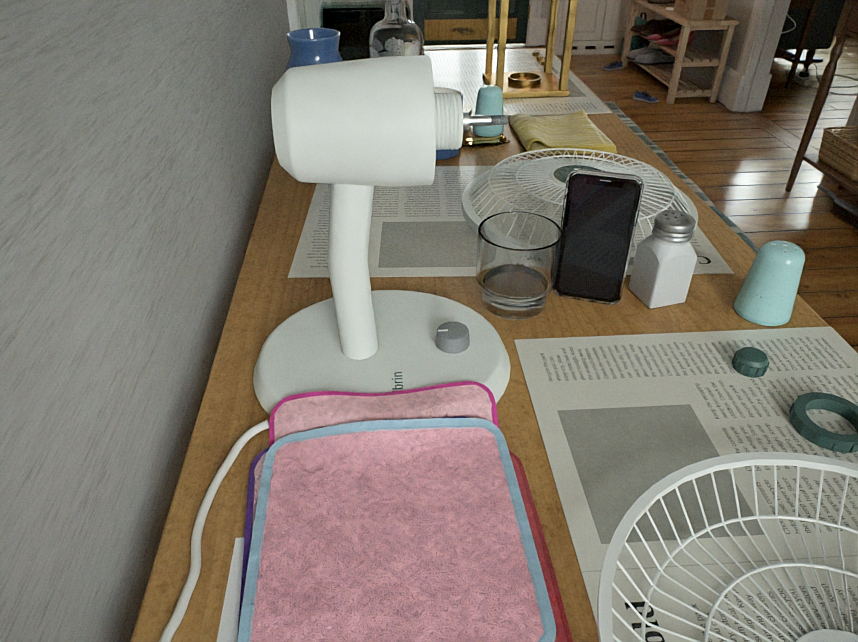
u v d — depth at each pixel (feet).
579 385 1.930
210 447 1.736
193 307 2.200
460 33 16.411
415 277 2.442
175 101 2.115
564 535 1.504
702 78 13.319
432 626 1.293
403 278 2.436
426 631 1.285
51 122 1.296
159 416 1.822
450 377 1.837
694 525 1.522
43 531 1.191
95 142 1.495
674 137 11.136
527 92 4.261
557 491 1.609
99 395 1.450
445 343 1.912
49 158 1.281
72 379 1.330
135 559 1.604
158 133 1.933
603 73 14.513
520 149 3.522
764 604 1.359
